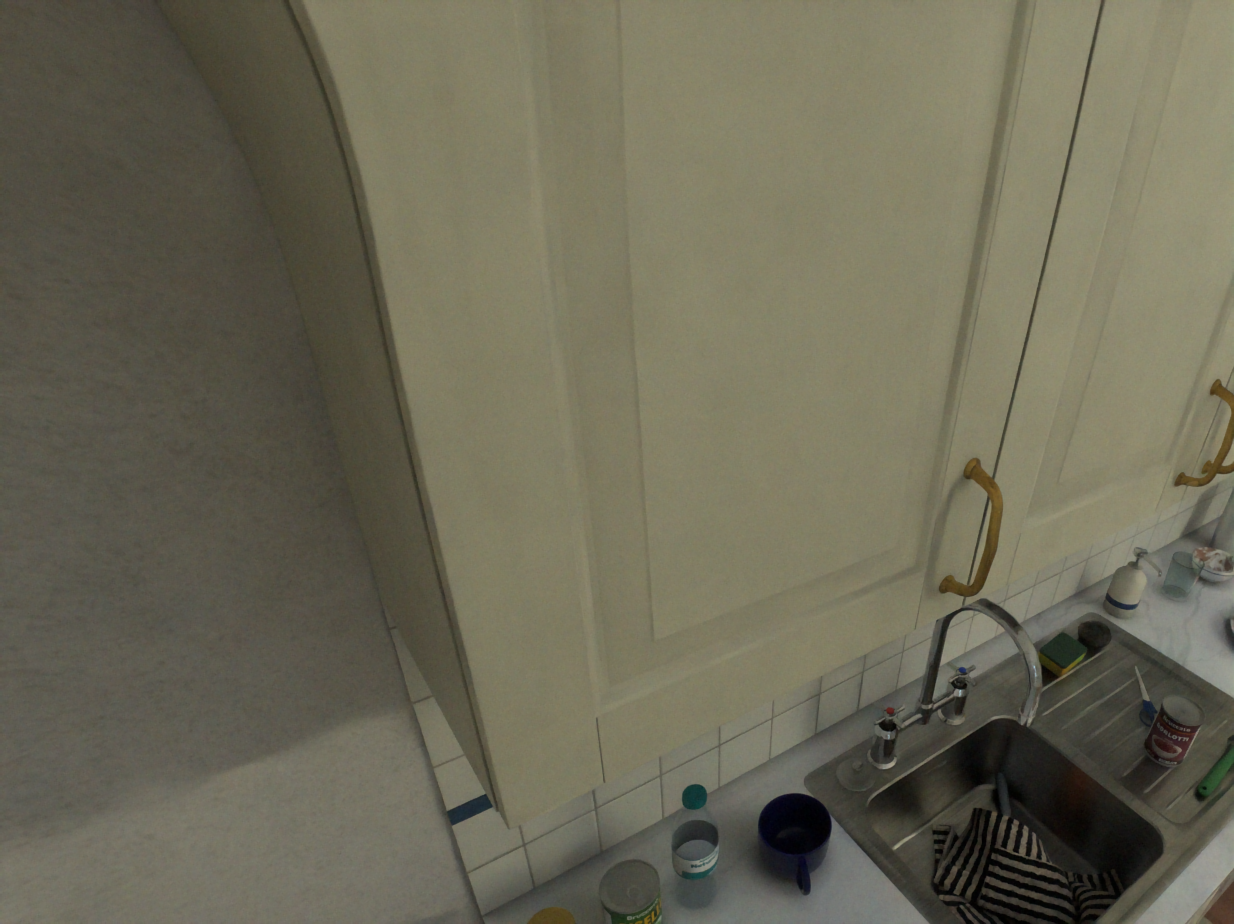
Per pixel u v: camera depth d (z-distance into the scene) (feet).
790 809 3.809
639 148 1.176
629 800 3.614
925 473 2.119
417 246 1.040
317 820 2.593
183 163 1.632
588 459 1.412
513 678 1.516
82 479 1.775
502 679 1.500
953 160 1.603
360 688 2.469
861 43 1.328
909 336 1.778
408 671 2.525
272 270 1.783
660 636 1.729
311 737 2.433
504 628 1.445
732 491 1.653
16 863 2.133
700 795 3.168
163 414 1.790
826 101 1.343
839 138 1.399
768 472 1.695
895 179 1.529
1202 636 5.675
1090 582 6.038
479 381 1.191
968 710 4.733
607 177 1.174
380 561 2.030
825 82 1.323
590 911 3.423
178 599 1.993
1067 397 2.407
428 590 1.497
